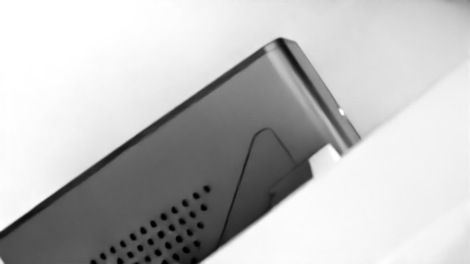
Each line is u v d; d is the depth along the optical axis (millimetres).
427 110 82
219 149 148
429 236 58
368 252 62
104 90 196
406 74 182
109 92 196
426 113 81
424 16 179
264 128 146
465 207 57
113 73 195
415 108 85
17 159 203
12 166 203
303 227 78
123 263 154
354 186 78
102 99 196
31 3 198
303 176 133
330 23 184
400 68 182
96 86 196
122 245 155
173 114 149
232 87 146
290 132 145
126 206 153
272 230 85
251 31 188
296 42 177
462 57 179
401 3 180
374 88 183
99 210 154
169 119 149
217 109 147
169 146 150
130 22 193
